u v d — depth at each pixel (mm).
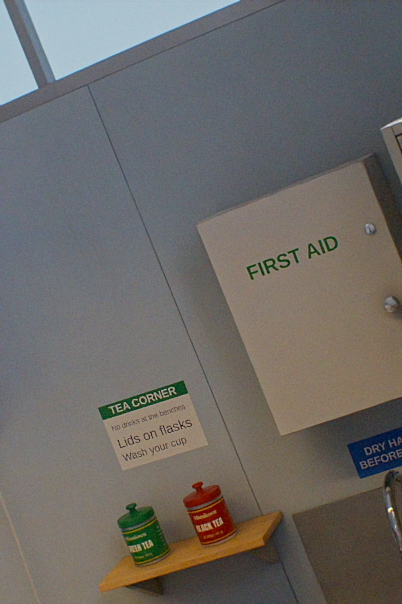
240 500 3099
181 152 2971
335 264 2775
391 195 2858
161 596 3201
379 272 2754
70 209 3064
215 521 2987
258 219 2798
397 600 3040
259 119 2911
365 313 2779
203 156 2960
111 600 3238
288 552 3094
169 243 3020
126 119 2988
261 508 3089
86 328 3112
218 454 3090
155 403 3102
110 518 3194
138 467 3148
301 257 2791
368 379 2805
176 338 3060
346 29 2823
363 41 2819
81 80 3001
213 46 2905
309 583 3096
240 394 3047
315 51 2850
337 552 3054
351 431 2997
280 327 2832
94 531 3212
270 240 2800
